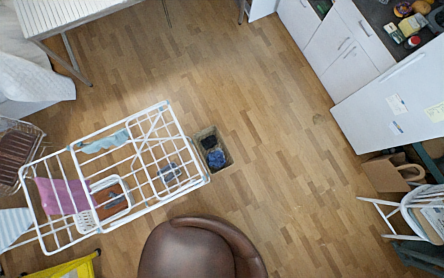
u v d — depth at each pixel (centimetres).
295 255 194.6
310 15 192.5
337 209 203.3
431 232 152.7
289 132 218.3
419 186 166.0
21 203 200.9
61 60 179.1
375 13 142.6
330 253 195.3
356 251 195.9
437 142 169.2
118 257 192.5
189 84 227.6
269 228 199.2
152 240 155.4
